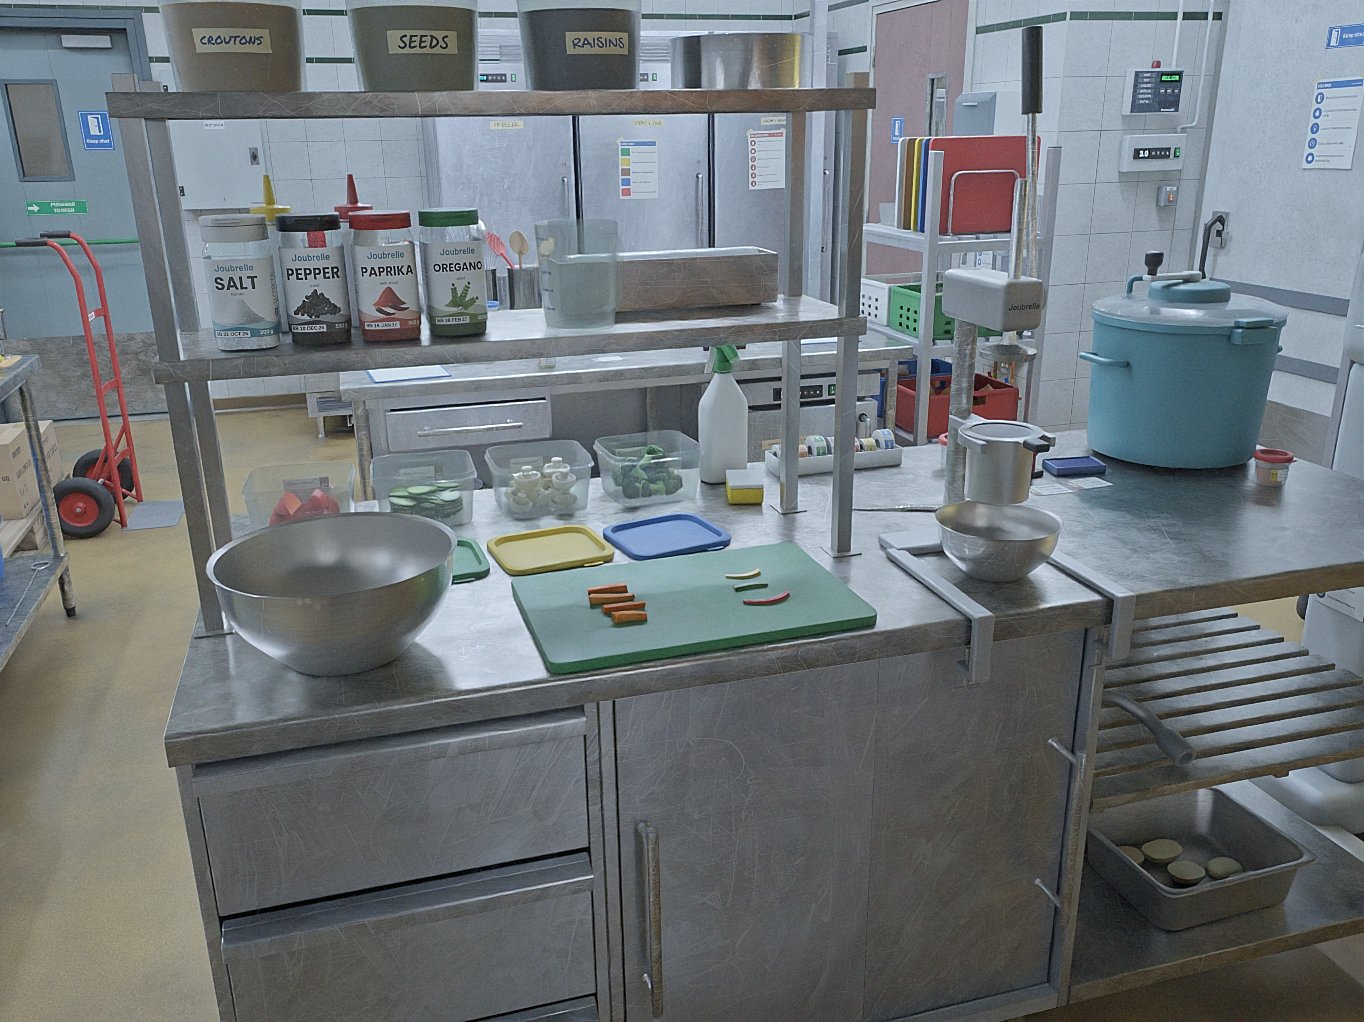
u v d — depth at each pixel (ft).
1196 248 15.540
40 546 14.447
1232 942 6.318
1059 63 14.349
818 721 5.049
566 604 5.068
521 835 4.704
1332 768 8.140
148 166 4.340
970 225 12.212
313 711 4.272
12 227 19.901
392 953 4.705
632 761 4.839
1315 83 13.104
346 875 4.533
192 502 4.768
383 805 4.483
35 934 7.534
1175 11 14.486
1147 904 6.456
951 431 5.635
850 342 5.391
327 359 4.717
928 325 12.138
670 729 4.844
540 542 5.957
